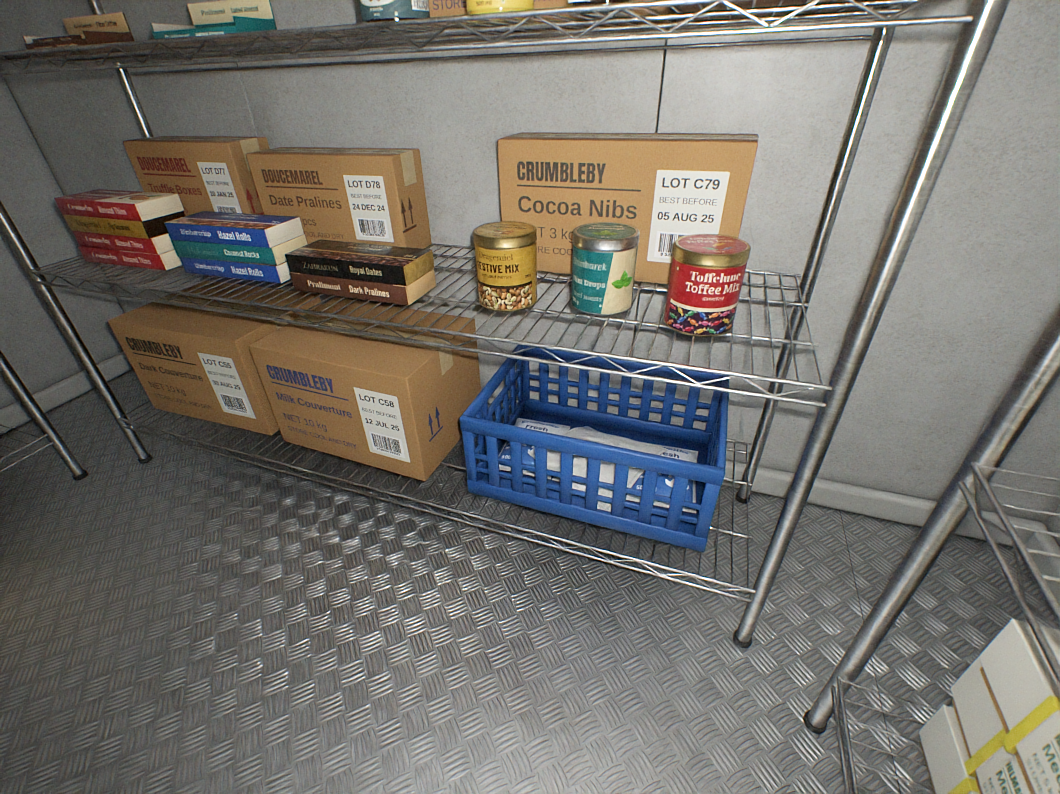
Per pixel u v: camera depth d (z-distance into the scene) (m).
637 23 0.715
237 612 0.986
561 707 0.820
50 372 1.625
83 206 1.017
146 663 0.905
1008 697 0.478
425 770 0.752
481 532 1.137
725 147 0.738
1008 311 0.859
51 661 0.914
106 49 0.790
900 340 0.944
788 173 0.867
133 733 0.808
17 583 1.061
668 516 0.851
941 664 0.858
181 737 0.801
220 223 0.944
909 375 0.971
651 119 0.897
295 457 1.384
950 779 0.549
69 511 1.236
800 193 0.876
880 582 0.996
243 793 0.735
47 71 0.760
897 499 1.091
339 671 0.882
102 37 0.874
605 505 0.951
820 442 0.634
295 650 0.917
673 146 0.762
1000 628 0.908
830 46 0.762
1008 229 0.801
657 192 0.805
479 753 0.769
